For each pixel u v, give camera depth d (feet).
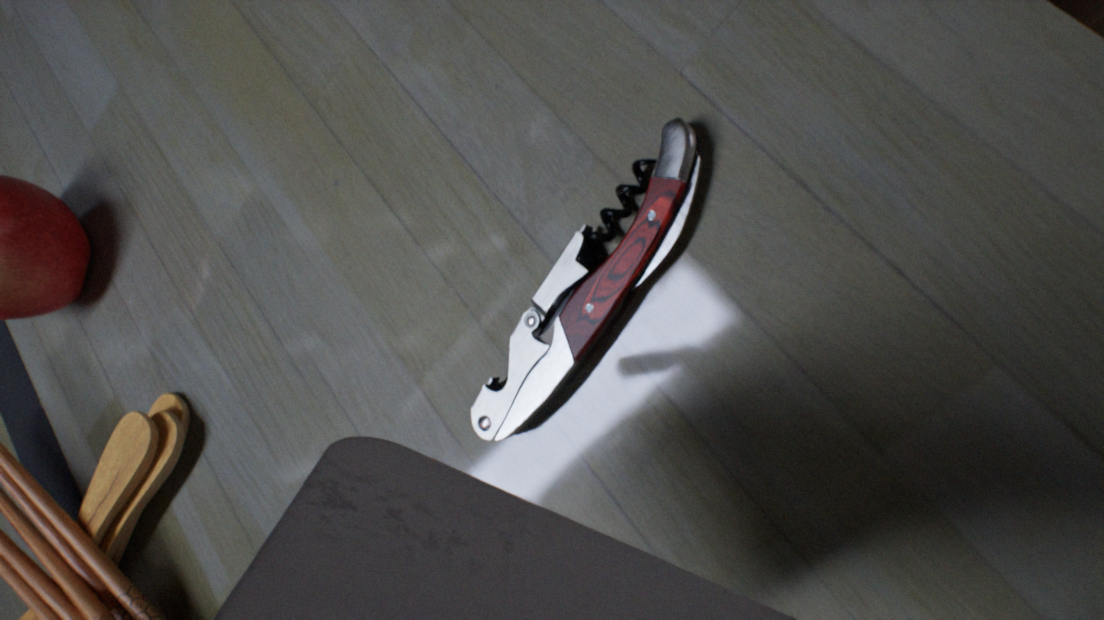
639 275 0.653
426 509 0.206
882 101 0.576
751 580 0.616
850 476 0.580
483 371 0.760
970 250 0.543
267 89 0.943
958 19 0.551
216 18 0.999
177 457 0.969
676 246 0.658
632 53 0.685
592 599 0.205
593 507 0.692
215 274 0.985
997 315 0.533
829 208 0.593
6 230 0.983
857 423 0.578
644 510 0.666
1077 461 0.507
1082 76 0.512
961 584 0.540
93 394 1.124
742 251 0.628
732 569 0.624
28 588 0.991
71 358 1.158
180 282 1.023
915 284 0.560
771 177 0.617
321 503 0.185
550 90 0.729
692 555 0.642
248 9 0.966
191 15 1.027
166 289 1.039
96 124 1.141
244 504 0.942
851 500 0.579
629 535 0.673
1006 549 0.526
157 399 1.013
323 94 0.891
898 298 0.566
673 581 0.239
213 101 0.997
